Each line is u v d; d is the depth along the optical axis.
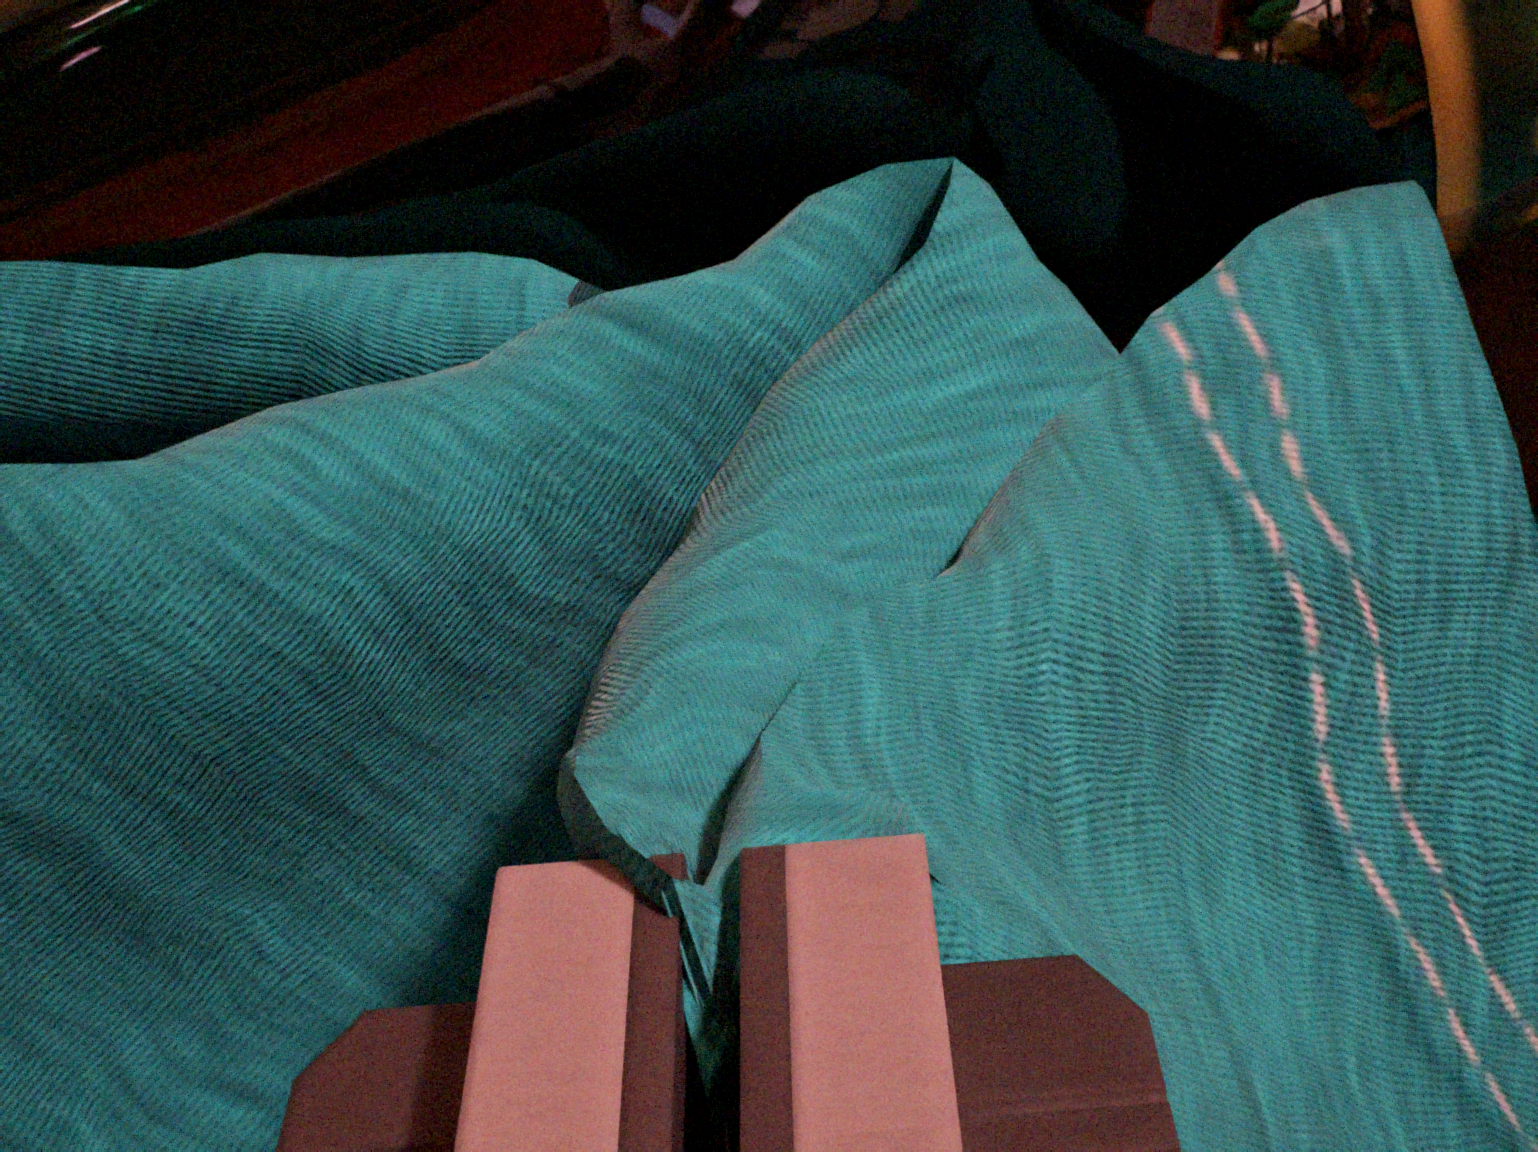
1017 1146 0.114
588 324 0.173
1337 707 0.161
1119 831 0.152
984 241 0.171
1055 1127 0.115
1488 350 0.227
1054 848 0.148
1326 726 0.161
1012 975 0.125
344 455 0.168
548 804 0.180
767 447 0.163
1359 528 0.164
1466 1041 0.165
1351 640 0.162
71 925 0.172
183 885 0.174
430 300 0.180
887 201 0.177
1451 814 0.166
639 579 0.176
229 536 0.167
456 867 0.179
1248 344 0.167
